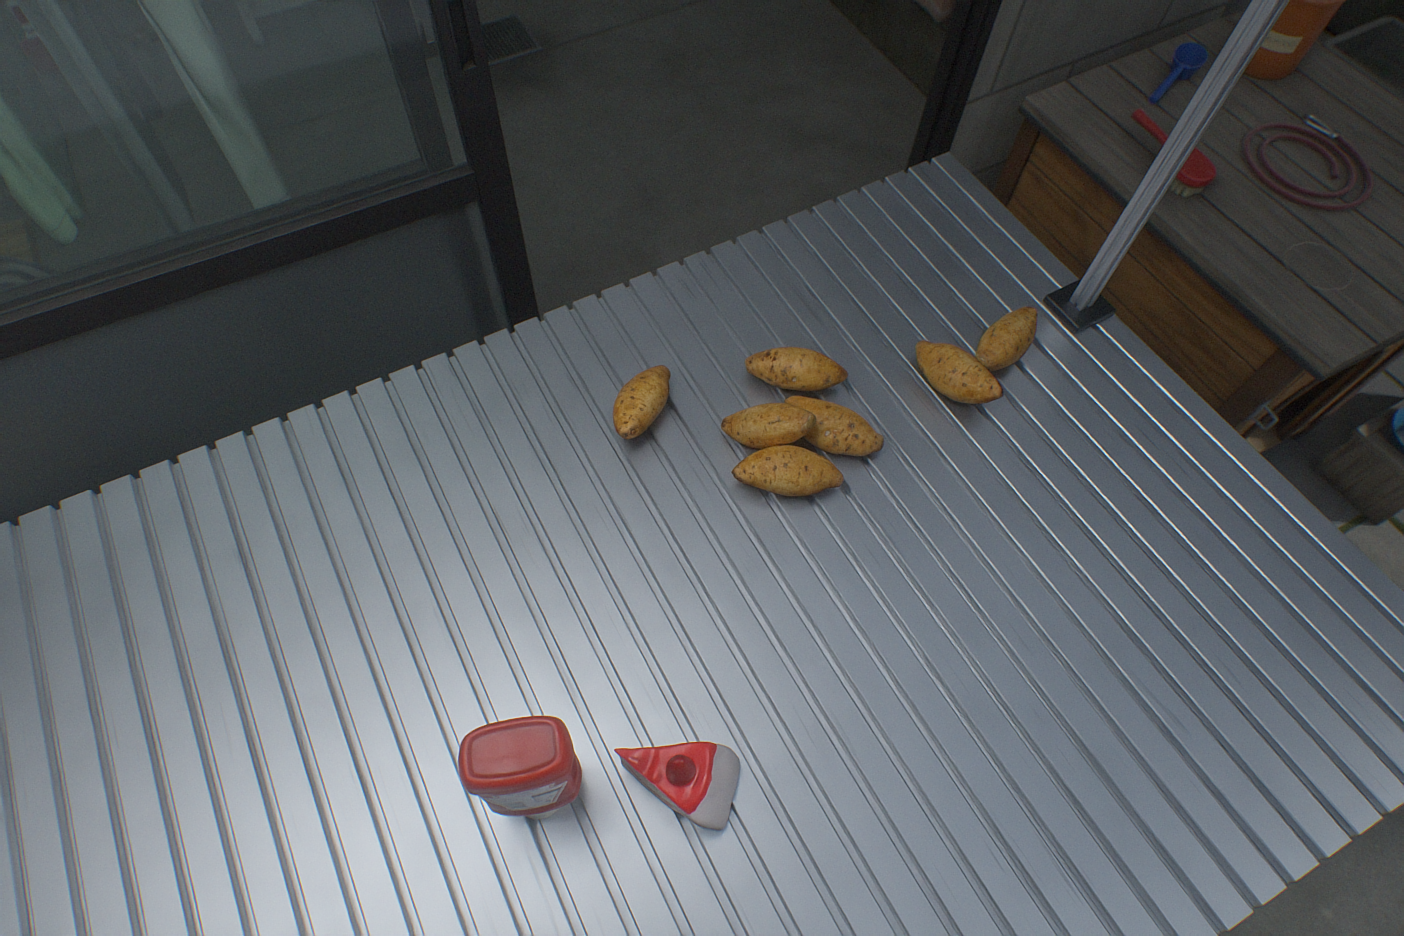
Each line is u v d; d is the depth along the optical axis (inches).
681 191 92.06
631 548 36.40
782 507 36.96
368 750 31.68
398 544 35.83
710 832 30.42
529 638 33.87
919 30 97.05
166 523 36.19
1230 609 34.94
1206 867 30.18
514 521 36.44
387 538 35.97
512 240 52.85
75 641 33.62
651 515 36.67
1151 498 37.45
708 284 43.30
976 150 68.72
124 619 34.41
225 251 44.40
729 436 39.23
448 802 30.81
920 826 30.64
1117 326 42.23
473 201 49.21
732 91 100.39
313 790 31.02
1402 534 72.68
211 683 32.85
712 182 92.81
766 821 30.63
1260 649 34.13
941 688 33.59
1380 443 70.07
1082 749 32.47
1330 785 31.62
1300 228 55.53
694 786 28.81
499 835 30.29
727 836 30.37
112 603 34.41
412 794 30.93
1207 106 32.46
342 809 30.66
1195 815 31.02
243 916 29.13
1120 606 34.93
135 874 29.61
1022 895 29.62
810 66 102.83
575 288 85.02
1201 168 55.95
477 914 29.07
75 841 30.11
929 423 39.25
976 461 38.26
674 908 29.65
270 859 29.85
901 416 39.42
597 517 36.59
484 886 29.49
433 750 31.70
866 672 33.38
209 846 30.04
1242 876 30.06
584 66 102.27
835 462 38.13
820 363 38.38
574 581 35.10
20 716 32.18
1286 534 36.67
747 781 31.30
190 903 29.59
